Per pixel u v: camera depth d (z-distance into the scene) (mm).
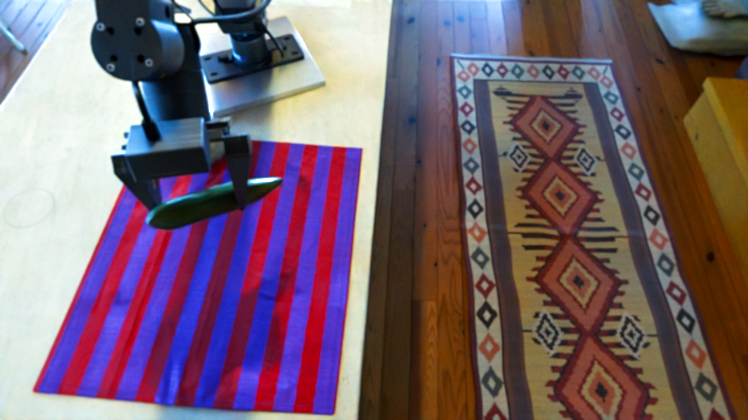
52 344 670
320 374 659
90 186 819
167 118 517
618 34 2553
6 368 652
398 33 2504
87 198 805
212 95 925
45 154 853
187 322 693
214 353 670
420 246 1817
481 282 1737
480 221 1879
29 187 814
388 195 1941
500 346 1611
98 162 847
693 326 1668
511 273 1760
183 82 515
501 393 1528
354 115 927
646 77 2373
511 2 2681
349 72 993
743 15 2372
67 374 649
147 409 629
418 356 1590
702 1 2487
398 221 1875
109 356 664
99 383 644
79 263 740
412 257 1790
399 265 1771
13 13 2503
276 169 849
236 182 563
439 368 1570
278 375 656
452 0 2676
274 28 1041
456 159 2053
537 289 1729
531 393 1531
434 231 1855
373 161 866
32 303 703
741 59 2469
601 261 1798
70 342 673
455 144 2099
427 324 1651
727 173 1904
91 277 727
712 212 1941
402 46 2448
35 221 778
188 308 705
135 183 531
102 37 431
